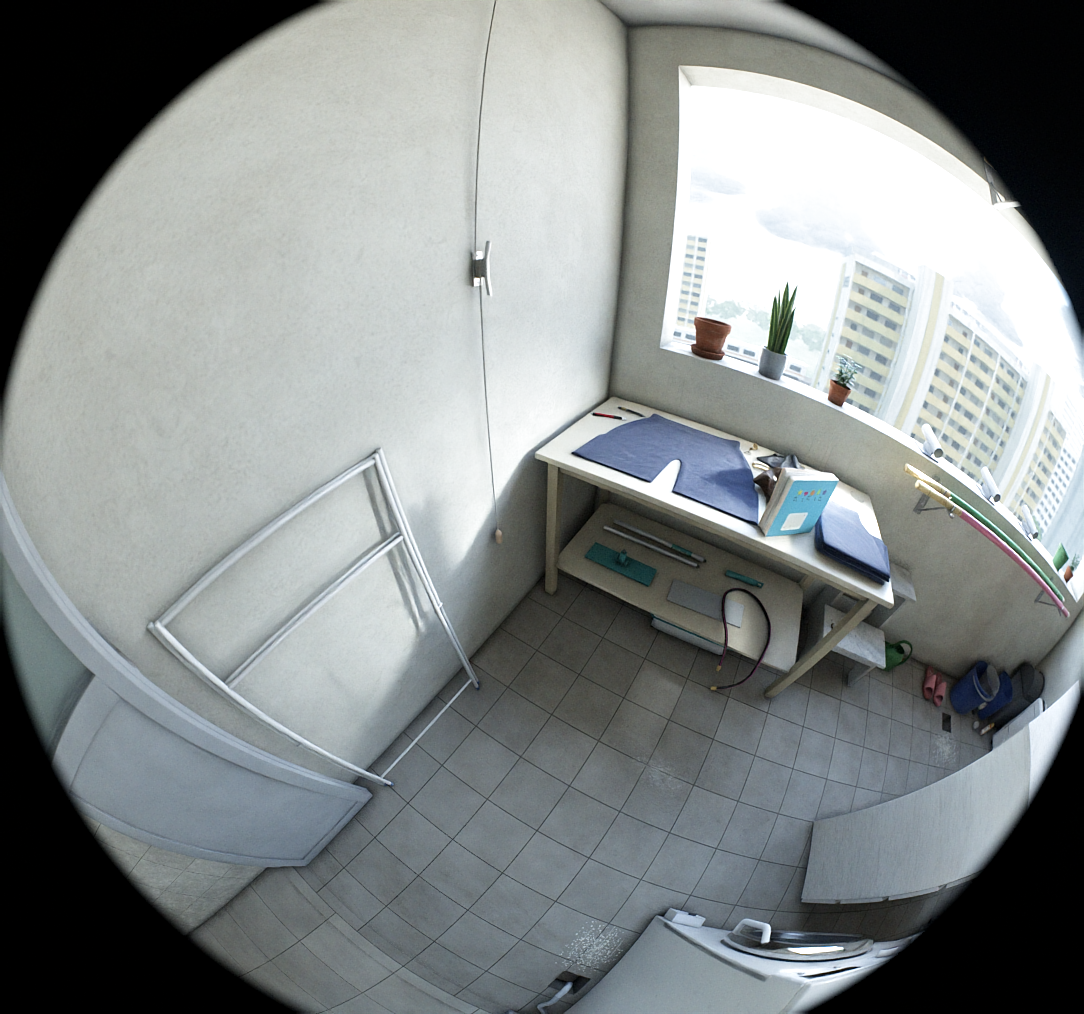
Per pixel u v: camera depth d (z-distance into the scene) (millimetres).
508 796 904
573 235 817
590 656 1337
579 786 938
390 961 301
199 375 273
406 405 637
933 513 828
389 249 438
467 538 1004
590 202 796
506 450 1005
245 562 431
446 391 714
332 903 444
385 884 576
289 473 468
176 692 304
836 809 681
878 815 405
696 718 1113
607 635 1412
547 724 1117
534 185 601
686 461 1075
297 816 520
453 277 582
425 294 551
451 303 613
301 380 426
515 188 566
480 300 648
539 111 449
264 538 435
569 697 1201
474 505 973
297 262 322
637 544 1546
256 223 230
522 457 1096
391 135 288
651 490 956
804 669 957
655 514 1730
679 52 334
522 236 670
